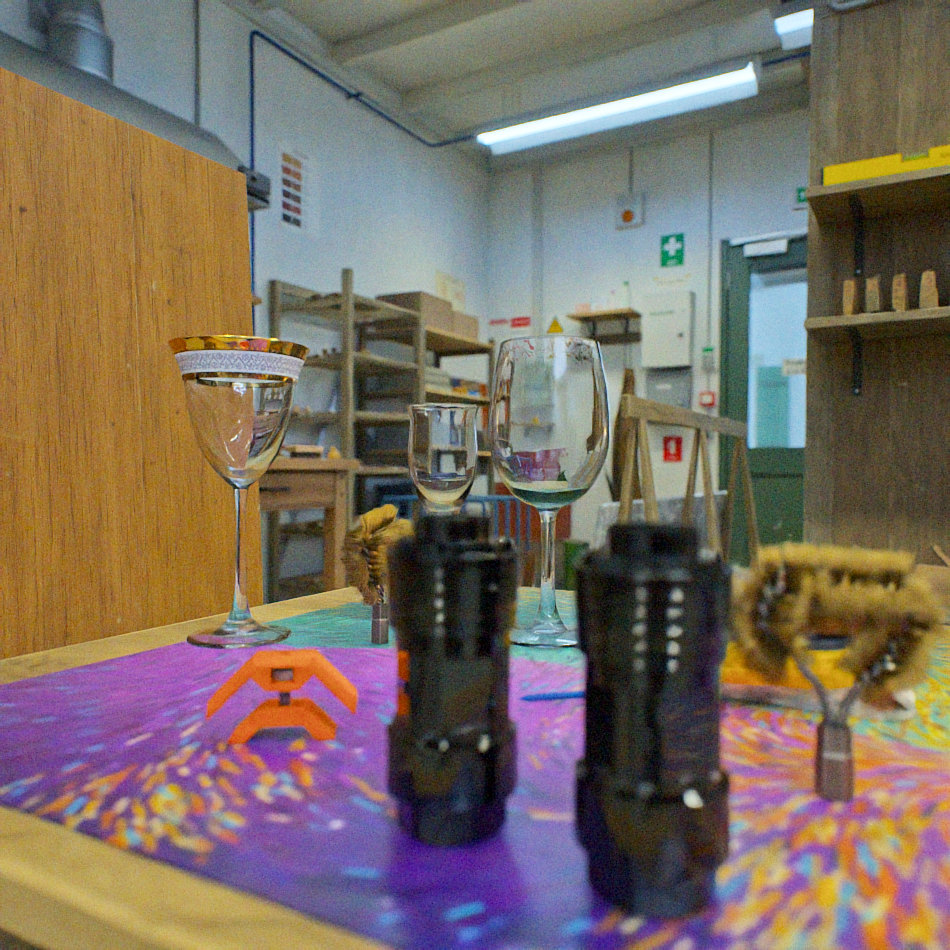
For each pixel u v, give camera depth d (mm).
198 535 877
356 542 541
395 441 4133
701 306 4695
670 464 4793
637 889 225
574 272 5105
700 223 4697
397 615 269
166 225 861
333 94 4037
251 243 3496
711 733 229
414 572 263
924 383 2029
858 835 280
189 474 870
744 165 4570
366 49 3921
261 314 3613
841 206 1984
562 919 226
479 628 263
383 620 569
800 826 286
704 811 222
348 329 3389
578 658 531
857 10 2106
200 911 232
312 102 3902
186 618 858
